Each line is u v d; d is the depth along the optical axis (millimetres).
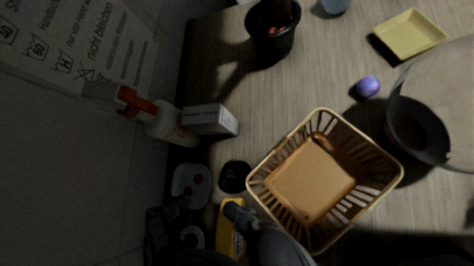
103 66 273
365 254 252
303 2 384
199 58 454
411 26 290
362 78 284
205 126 305
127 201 312
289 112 342
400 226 244
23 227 178
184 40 490
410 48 284
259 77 381
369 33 319
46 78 201
